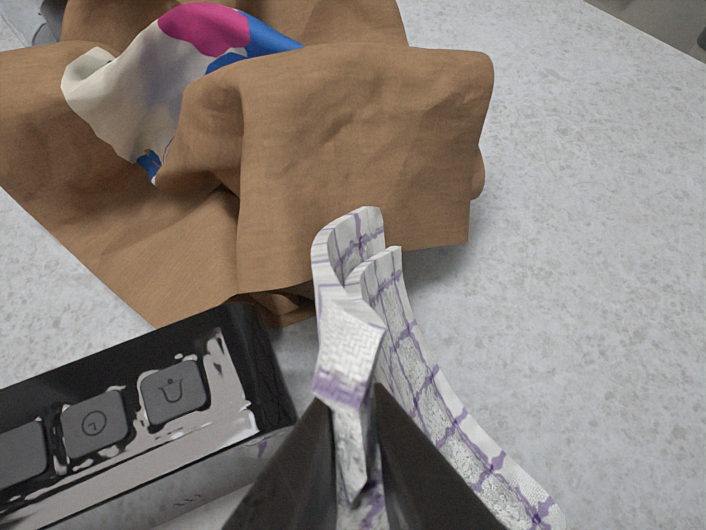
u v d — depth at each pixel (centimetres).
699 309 23.2
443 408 19.1
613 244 24.9
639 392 21.4
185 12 20.4
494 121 28.7
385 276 17.6
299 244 16.2
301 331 22.6
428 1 33.9
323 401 8.2
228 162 18.8
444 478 6.5
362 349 7.8
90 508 11.9
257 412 13.0
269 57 16.1
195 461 12.4
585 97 29.7
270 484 6.7
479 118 19.1
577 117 28.9
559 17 33.2
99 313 23.0
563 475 19.8
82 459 12.4
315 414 8.3
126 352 13.7
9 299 23.3
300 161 16.1
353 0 27.7
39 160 20.9
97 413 12.9
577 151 27.7
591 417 20.9
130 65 19.4
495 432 20.6
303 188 16.3
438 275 24.0
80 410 12.9
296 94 15.7
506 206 25.9
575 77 30.5
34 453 12.4
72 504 11.9
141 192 25.5
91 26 24.1
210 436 12.7
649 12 106.2
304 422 8.1
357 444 7.8
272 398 13.4
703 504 19.3
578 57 31.4
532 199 26.2
